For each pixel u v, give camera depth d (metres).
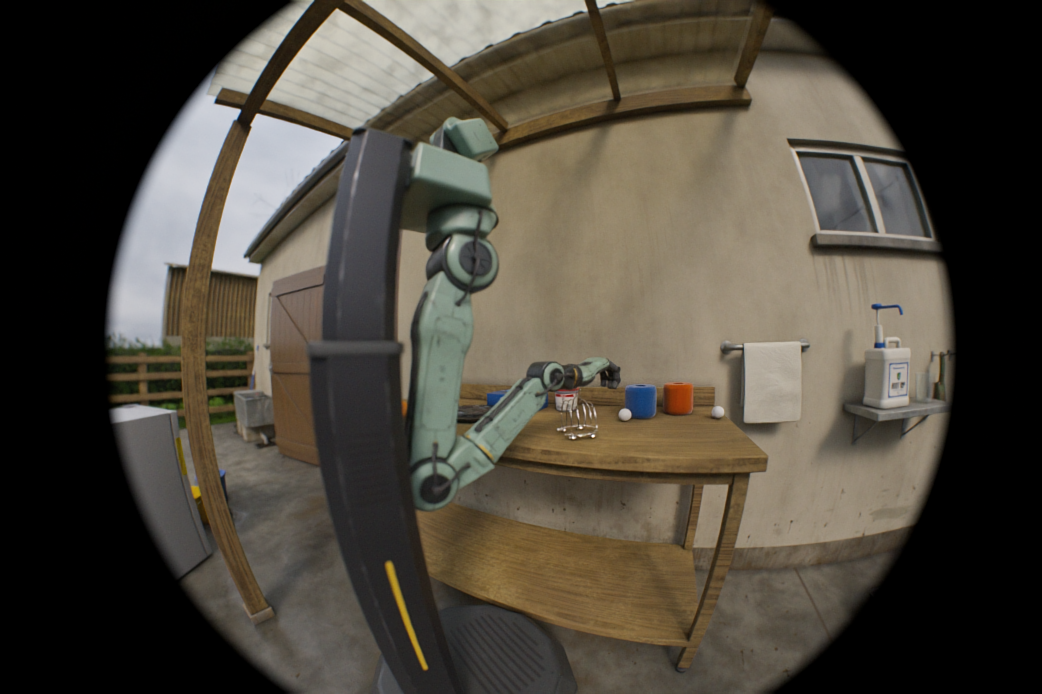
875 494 0.620
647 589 0.763
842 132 0.642
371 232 0.305
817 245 0.775
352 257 0.291
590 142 1.214
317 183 2.111
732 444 0.549
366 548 0.265
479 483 1.482
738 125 0.894
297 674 0.370
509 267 1.403
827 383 0.788
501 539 1.162
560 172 1.285
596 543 1.098
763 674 0.355
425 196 0.408
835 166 1.114
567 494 1.269
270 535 1.065
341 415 0.268
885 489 0.595
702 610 0.494
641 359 1.140
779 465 0.868
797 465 0.830
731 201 0.953
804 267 0.829
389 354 0.307
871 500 0.627
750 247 0.932
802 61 0.647
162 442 0.618
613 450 0.616
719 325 1.002
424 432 0.428
